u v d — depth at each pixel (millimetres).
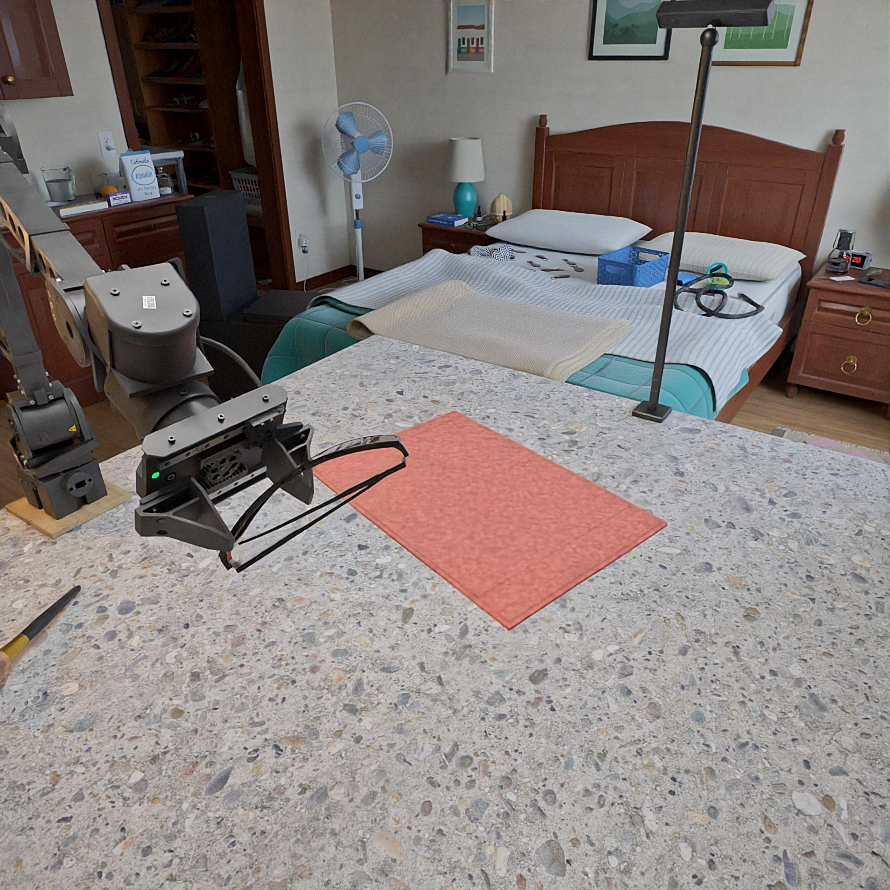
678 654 834
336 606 909
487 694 784
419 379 1525
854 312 2900
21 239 648
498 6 3626
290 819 659
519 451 1244
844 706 767
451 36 3822
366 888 605
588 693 785
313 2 4087
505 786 687
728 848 633
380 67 4170
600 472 1189
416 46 3981
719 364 2183
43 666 824
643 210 3576
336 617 892
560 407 1403
